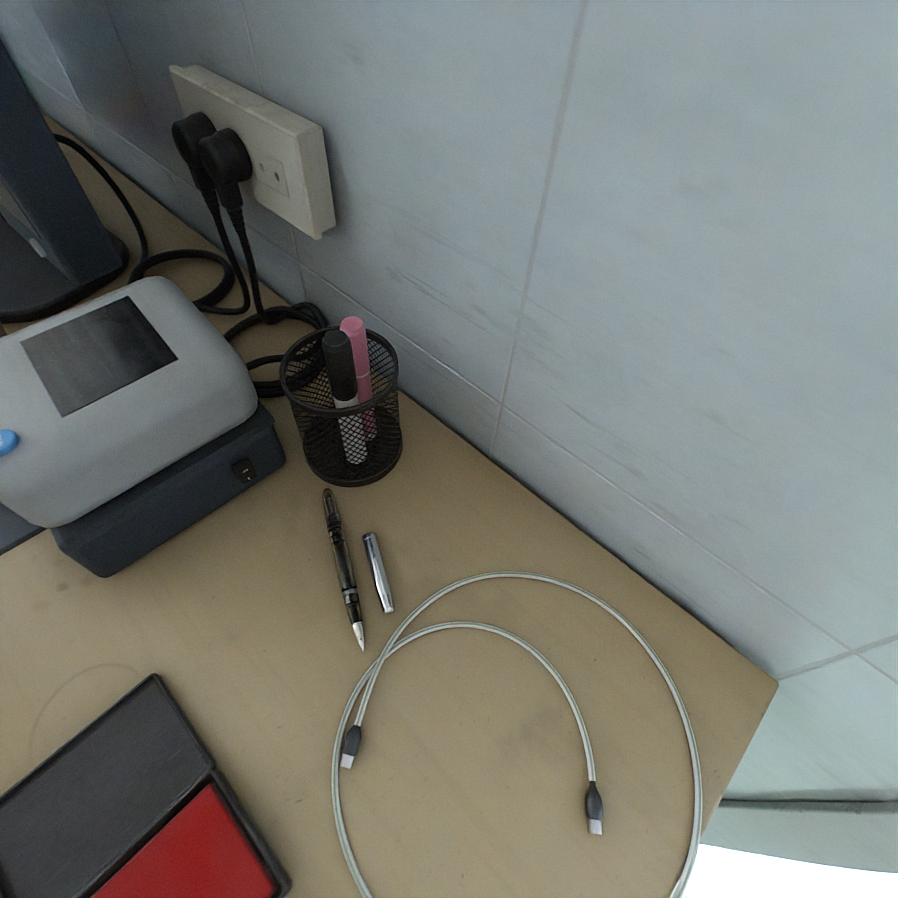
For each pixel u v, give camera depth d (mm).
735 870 813
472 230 292
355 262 405
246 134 353
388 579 348
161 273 563
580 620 338
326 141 341
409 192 311
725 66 166
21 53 744
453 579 355
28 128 320
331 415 324
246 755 290
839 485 221
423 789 281
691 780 284
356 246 390
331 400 453
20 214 362
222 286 530
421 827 270
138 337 313
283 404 450
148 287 344
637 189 210
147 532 341
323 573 357
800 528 248
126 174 713
